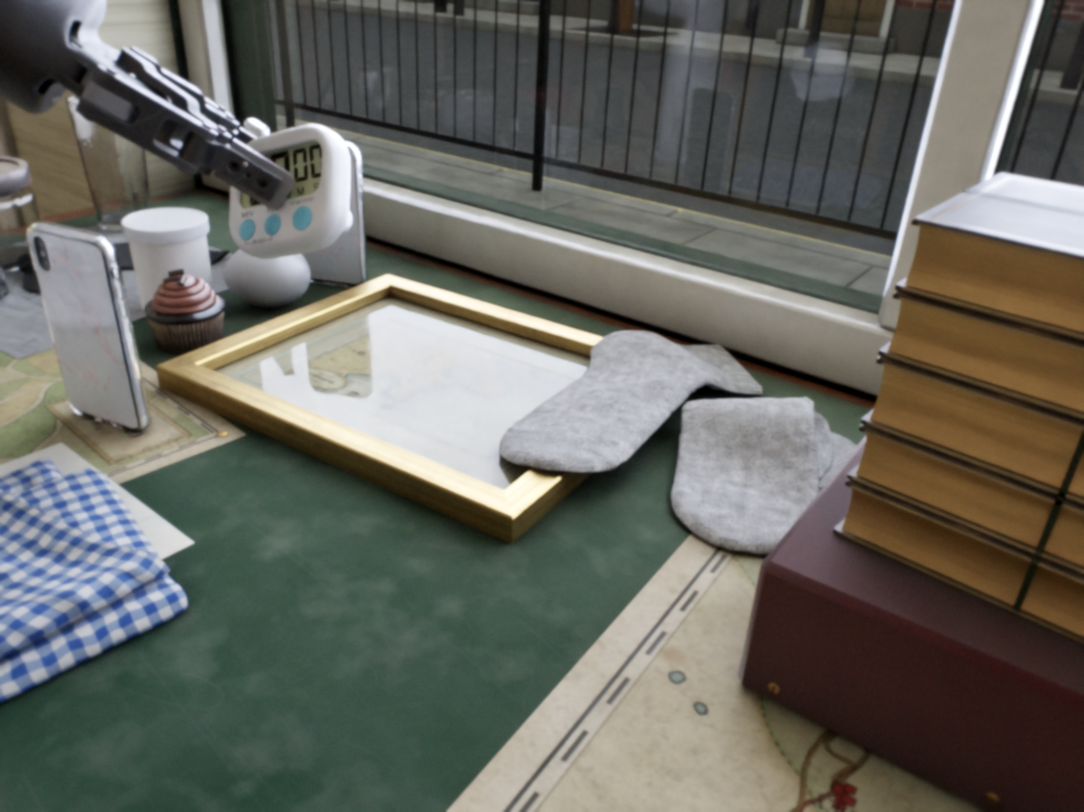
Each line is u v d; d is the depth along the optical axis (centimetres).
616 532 55.0
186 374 66.9
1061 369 33.8
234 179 46.3
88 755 38.7
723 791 38.5
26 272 87.2
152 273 78.5
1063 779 35.3
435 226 96.9
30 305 81.7
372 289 84.3
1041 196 39.2
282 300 82.2
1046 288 33.2
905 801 38.5
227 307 83.8
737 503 57.0
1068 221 35.6
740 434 62.0
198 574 49.7
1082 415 33.3
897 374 38.1
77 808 36.4
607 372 70.5
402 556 51.9
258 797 37.2
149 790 37.3
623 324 85.2
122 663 43.5
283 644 45.2
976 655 35.8
